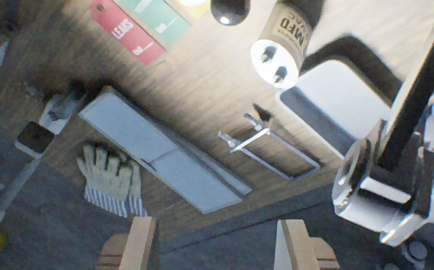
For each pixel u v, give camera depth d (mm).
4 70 955
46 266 5074
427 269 2626
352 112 710
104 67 839
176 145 900
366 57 636
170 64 776
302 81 700
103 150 1018
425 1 552
